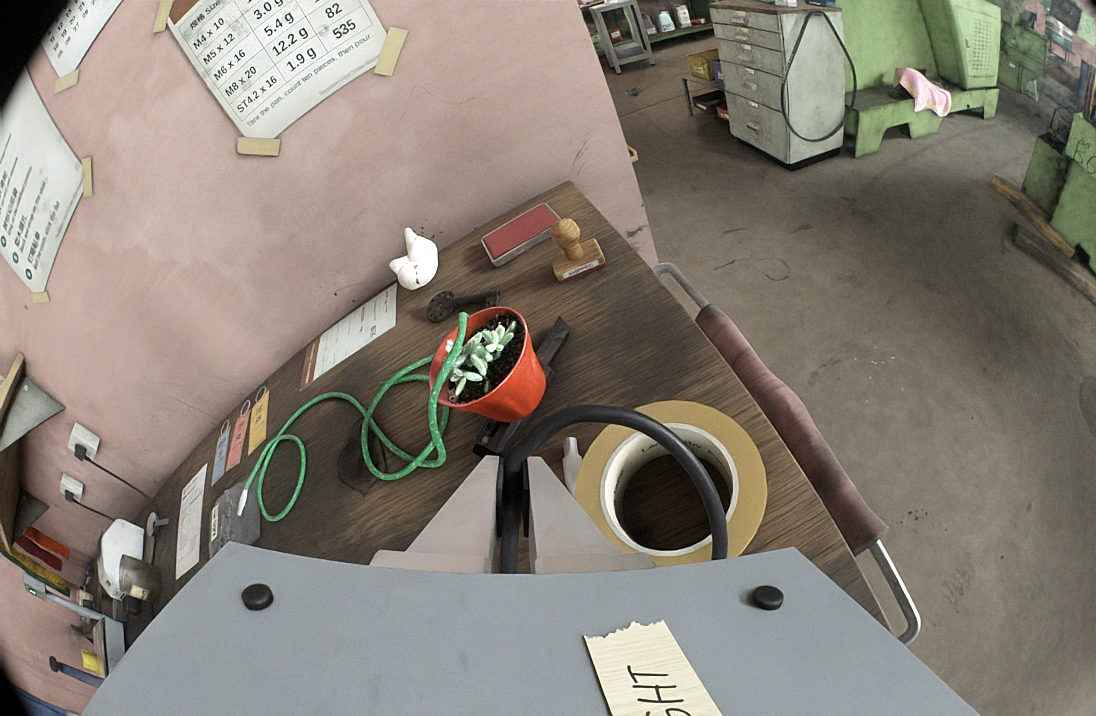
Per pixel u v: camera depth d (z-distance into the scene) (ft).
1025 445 2.282
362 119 1.149
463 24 0.998
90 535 1.815
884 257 3.974
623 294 1.210
